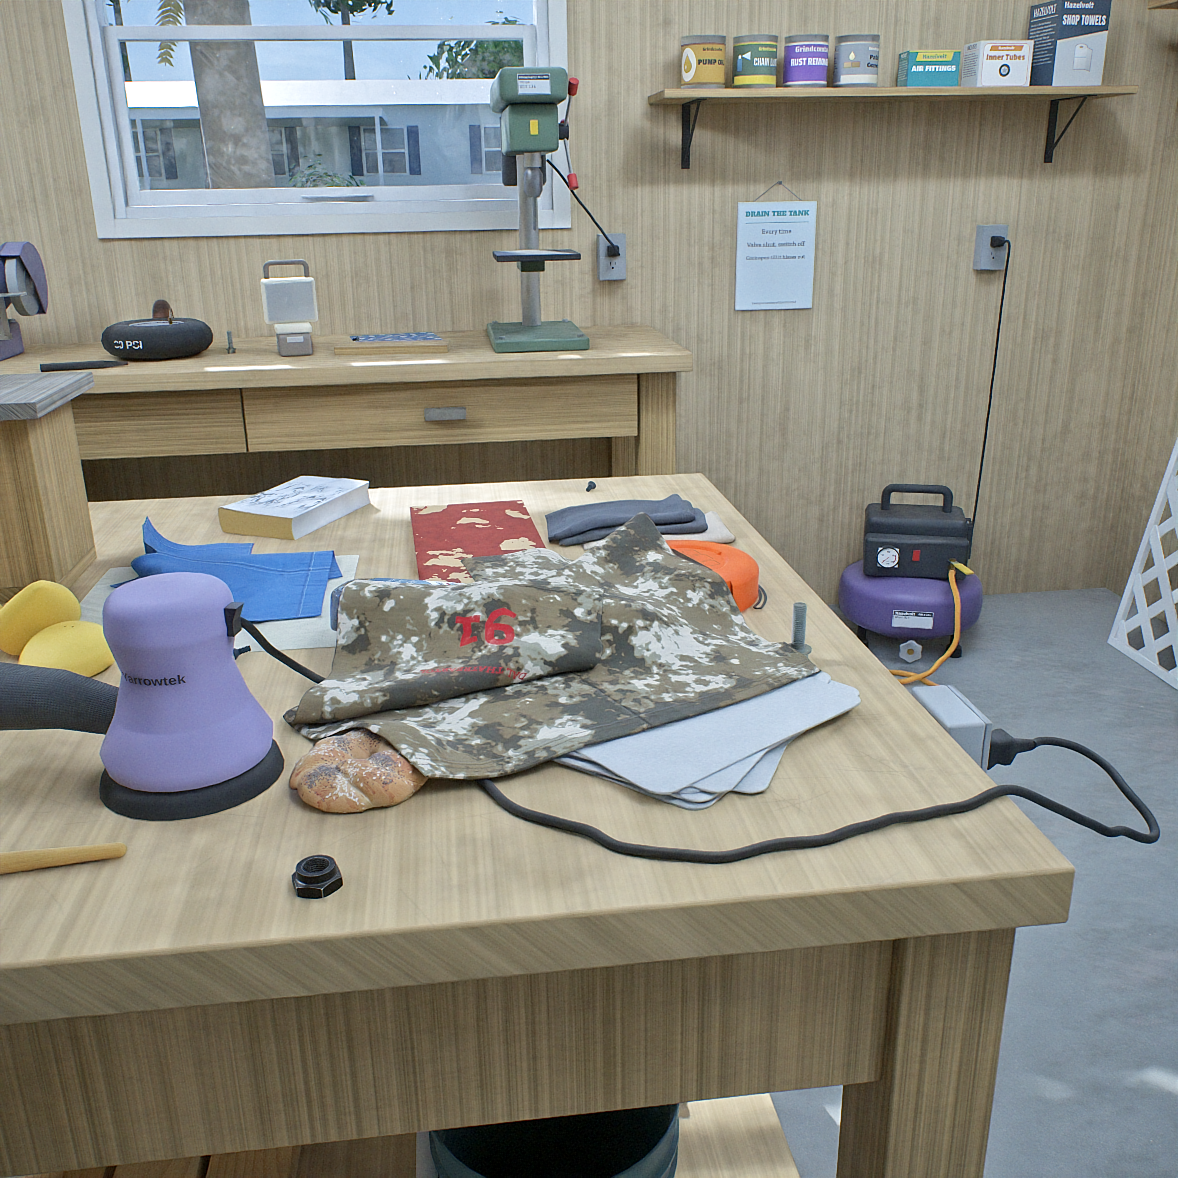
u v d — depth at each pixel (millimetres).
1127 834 798
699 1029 735
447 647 917
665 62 2861
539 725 826
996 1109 1555
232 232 2856
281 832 726
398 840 715
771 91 2707
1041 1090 1586
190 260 2876
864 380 3201
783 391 3182
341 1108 720
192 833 727
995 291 3163
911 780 775
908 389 3226
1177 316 3100
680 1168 1253
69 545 1191
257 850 707
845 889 659
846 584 3042
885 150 3000
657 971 715
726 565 1097
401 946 633
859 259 3087
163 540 1291
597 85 2859
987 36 2937
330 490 1438
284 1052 700
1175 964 1834
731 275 3058
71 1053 681
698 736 814
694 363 3125
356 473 3109
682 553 1144
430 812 746
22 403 1060
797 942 666
